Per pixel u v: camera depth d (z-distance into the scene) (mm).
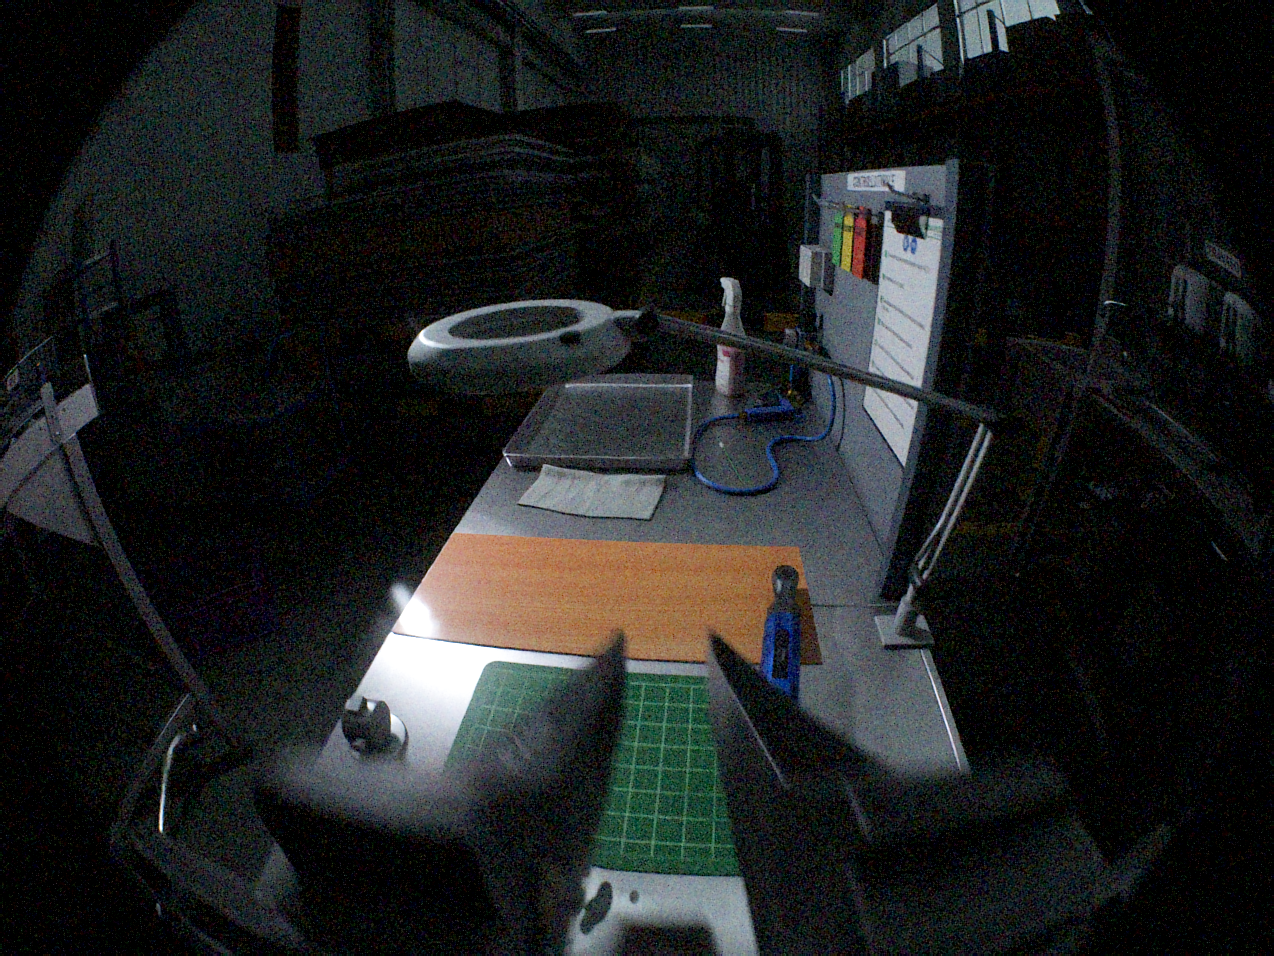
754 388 1297
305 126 4804
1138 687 1165
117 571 858
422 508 2502
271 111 4143
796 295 6905
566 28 12795
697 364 4259
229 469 2366
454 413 2505
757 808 73
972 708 1000
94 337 2646
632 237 4240
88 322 1976
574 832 75
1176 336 1280
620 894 349
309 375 2463
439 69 7614
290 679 1547
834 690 522
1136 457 1164
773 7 11214
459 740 479
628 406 1210
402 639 603
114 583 1891
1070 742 791
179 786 1075
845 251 800
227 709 1391
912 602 551
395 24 5393
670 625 619
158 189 2966
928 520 573
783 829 61
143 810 930
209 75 2982
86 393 750
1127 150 1343
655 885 355
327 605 1888
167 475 2242
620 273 3763
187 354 2172
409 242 2248
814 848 51
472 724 497
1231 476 865
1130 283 1628
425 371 390
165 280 3375
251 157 4087
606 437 1072
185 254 3550
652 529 796
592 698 88
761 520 806
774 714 81
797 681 495
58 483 680
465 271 2327
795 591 623
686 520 813
